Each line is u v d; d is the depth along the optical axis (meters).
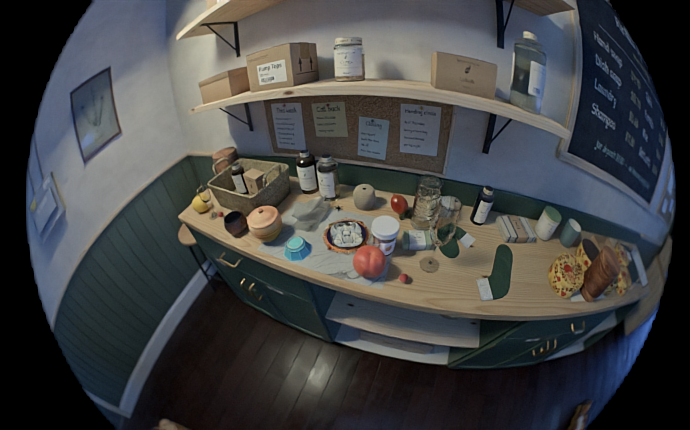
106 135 0.482
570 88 0.306
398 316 0.789
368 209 0.723
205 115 0.910
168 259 1.068
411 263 0.544
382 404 0.779
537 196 0.582
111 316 0.467
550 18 0.199
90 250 0.409
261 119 0.817
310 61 0.522
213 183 0.750
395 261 0.554
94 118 0.353
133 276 0.745
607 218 0.408
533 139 0.484
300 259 0.564
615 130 0.225
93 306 0.331
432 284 0.485
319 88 0.448
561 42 0.230
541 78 0.260
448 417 0.624
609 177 0.324
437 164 0.676
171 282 1.081
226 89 0.562
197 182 1.293
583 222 0.496
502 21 0.309
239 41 0.603
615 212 0.360
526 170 0.554
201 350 0.955
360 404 0.789
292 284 0.632
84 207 0.382
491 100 0.360
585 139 0.351
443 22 0.398
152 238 0.932
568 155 0.419
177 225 1.150
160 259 0.996
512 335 0.446
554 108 0.384
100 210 0.514
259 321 1.227
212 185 0.745
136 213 0.797
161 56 0.669
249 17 0.525
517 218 0.595
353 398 0.823
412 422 0.651
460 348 0.785
